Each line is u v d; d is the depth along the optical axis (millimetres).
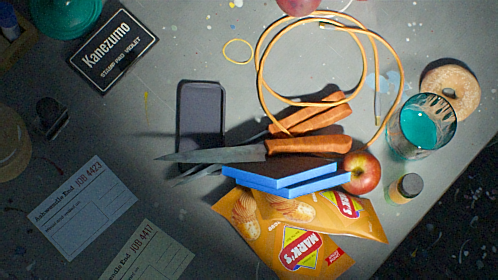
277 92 1621
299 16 1608
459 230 2504
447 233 2501
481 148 1637
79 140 1577
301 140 1563
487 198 2526
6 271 1531
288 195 1453
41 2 1597
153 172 1579
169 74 1609
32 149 1568
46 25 1594
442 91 1647
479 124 1644
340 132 1619
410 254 2481
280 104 1618
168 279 1552
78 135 1578
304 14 1603
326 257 1547
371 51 1647
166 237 1562
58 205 1555
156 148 1586
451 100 1623
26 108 1578
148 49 1589
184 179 1550
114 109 1591
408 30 1660
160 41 1617
